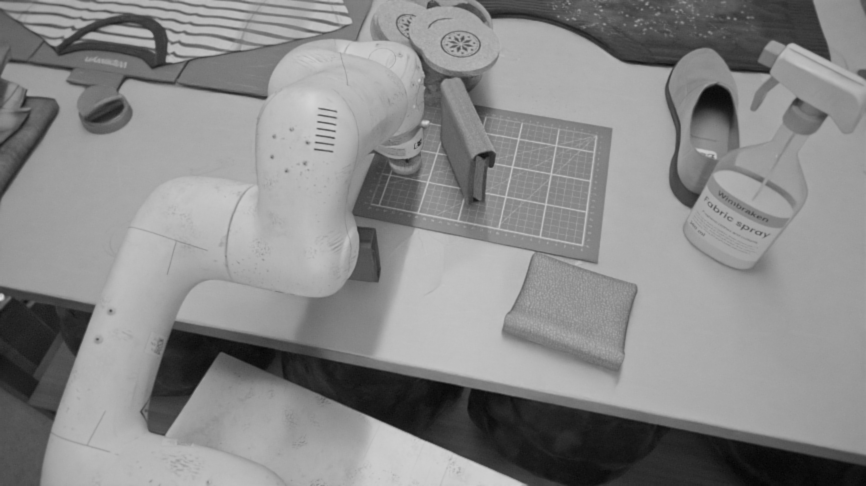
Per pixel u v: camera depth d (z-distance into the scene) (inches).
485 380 25.78
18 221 30.54
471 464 27.27
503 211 30.49
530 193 31.10
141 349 18.32
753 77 35.89
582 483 43.91
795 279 28.32
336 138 17.15
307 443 27.84
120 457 16.78
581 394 25.36
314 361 41.23
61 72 36.65
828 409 24.93
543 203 30.74
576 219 30.18
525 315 26.01
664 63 36.25
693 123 32.91
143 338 18.36
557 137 33.23
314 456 27.52
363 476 27.02
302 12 38.72
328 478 26.99
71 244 29.74
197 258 18.64
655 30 37.40
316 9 38.88
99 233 30.09
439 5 34.20
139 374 18.34
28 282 28.58
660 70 36.30
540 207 30.61
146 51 36.93
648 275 28.50
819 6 39.55
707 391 25.39
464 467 27.20
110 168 32.42
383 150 29.56
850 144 32.92
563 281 27.16
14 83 33.61
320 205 17.50
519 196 31.00
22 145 32.08
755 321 27.15
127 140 33.53
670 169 31.57
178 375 46.42
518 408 41.53
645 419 25.53
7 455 57.31
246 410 28.71
